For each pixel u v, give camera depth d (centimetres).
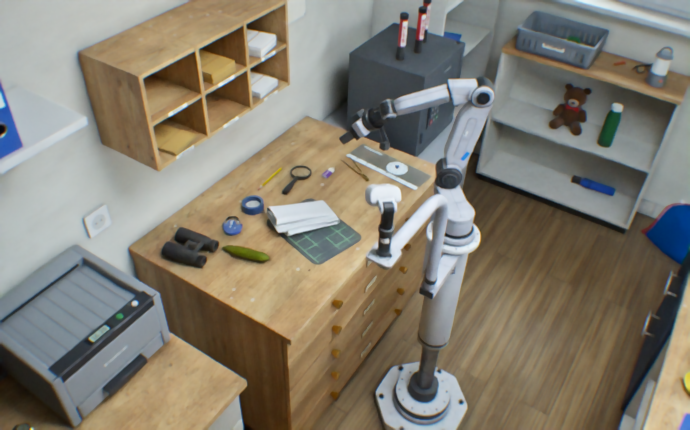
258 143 253.3
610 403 258.7
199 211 224.6
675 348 167.6
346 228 219.1
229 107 198.2
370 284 231.4
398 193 125.7
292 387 203.7
